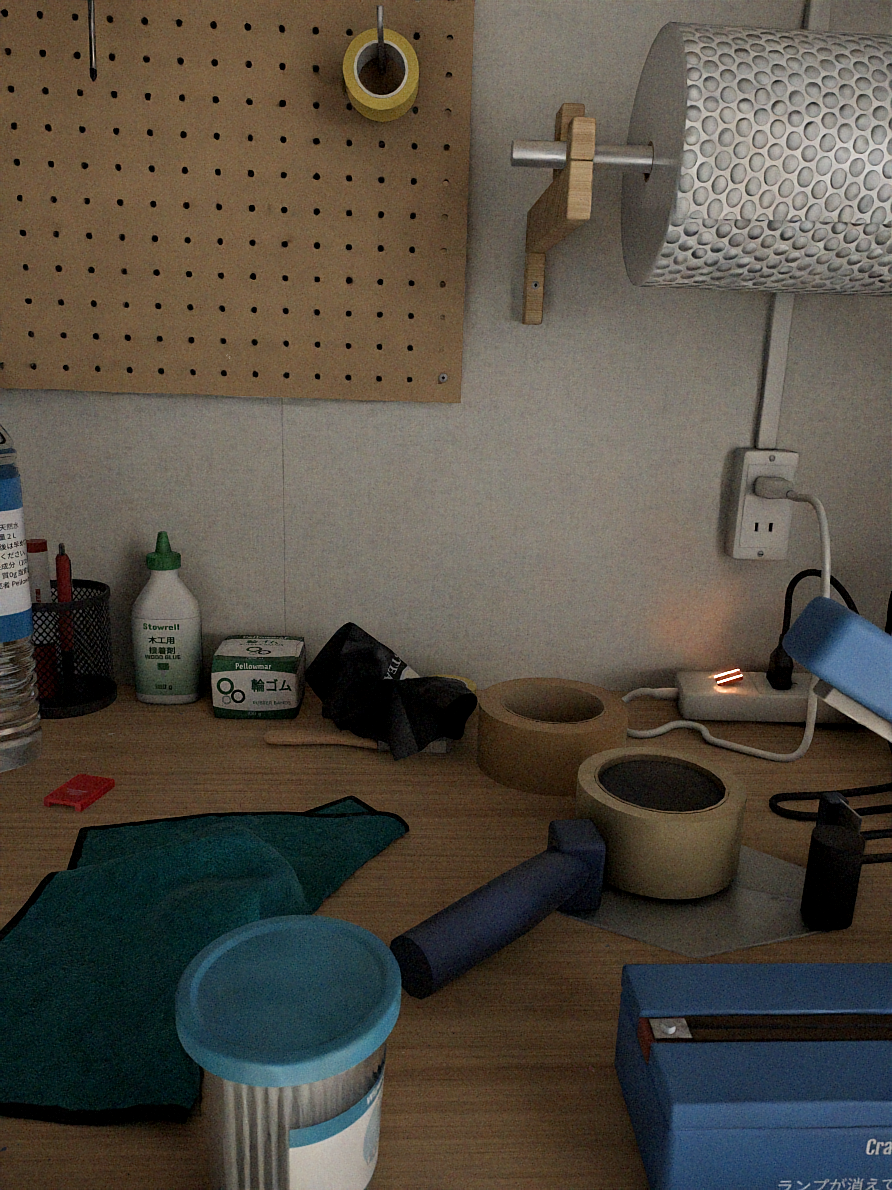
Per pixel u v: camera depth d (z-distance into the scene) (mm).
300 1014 295
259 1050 277
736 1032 339
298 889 478
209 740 703
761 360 774
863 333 772
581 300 753
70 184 686
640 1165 344
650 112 566
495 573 810
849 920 486
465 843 567
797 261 546
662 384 775
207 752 682
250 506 783
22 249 696
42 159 680
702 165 501
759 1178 313
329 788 633
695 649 839
